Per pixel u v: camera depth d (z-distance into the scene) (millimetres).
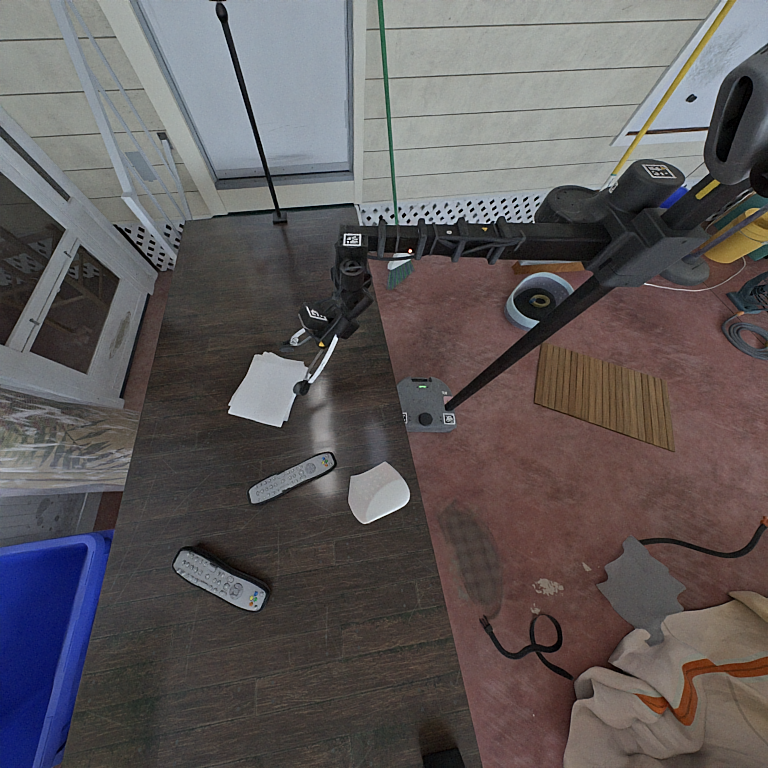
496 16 1003
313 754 405
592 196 452
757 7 1083
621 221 398
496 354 1587
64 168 1241
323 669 446
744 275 1900
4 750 689
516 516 1206
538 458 1321
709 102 1374
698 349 1616
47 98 1037
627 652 980
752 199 1938
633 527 1191
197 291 814
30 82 990
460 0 958
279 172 1397
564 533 1178
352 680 441
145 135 1179
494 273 1885
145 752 404
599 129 1412
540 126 1361
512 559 1133
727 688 917
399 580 501
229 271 853
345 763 401
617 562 1108
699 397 1476
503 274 1881
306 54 1036
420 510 554
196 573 474
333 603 485
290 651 456
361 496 503
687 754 847
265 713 423
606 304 1768
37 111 1064
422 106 1219
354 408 651
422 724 419
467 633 1026
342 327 497
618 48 1134
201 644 458
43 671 877
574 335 1654
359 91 1129
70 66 971
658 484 1272
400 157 1404
